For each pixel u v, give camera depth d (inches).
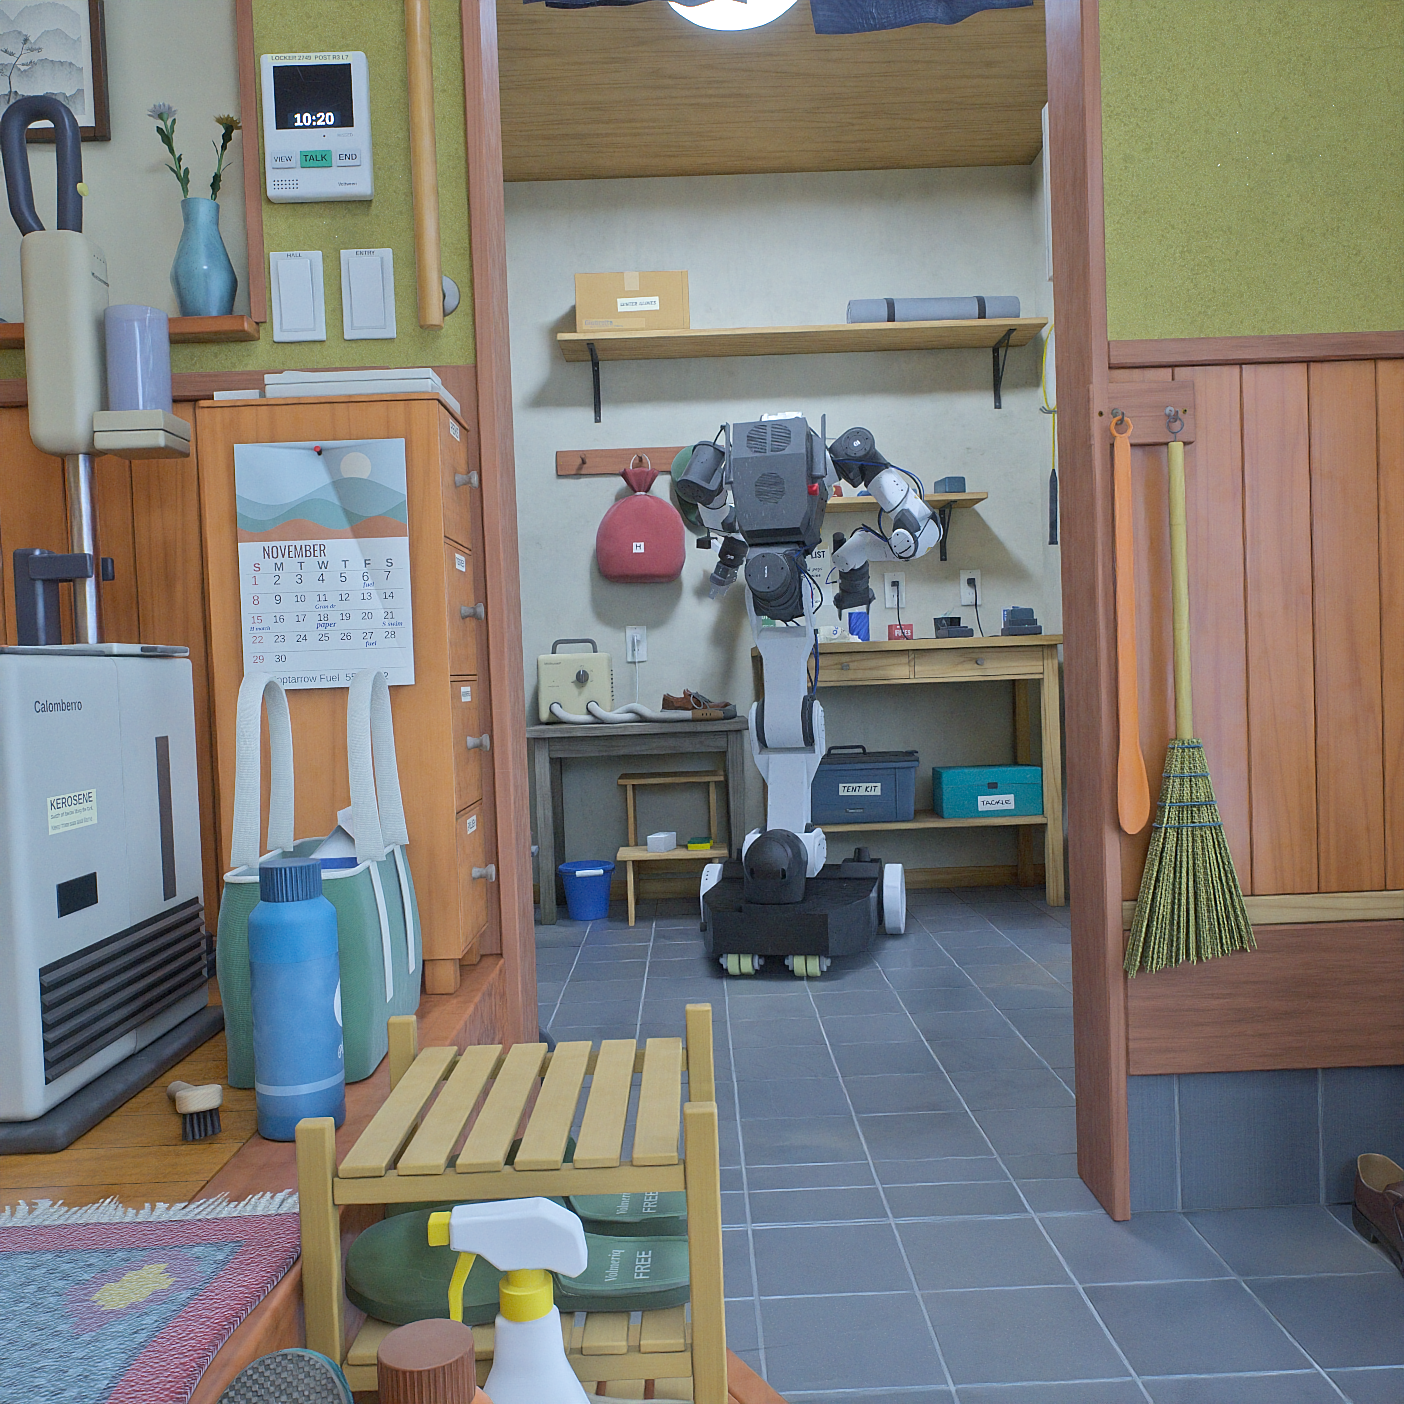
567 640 158.75
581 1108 86.40
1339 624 65.79
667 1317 31.97
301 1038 39.82
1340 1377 51.25
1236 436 65.41
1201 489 65.48
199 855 53.76
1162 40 65.08
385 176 64.87
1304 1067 65.95
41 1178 37.73
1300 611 65.76
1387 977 65.83
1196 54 65.12
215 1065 48.39
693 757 164.63
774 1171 74.36
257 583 56.57
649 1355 30.90
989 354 163.33
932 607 164.33
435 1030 52.09
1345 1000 65.85
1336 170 65.40
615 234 162.29
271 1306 29.46
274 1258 31.44
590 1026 106.62
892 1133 79.65
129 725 47.57
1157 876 64.64
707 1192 30.70
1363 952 65.77
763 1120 82.79
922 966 123.09
